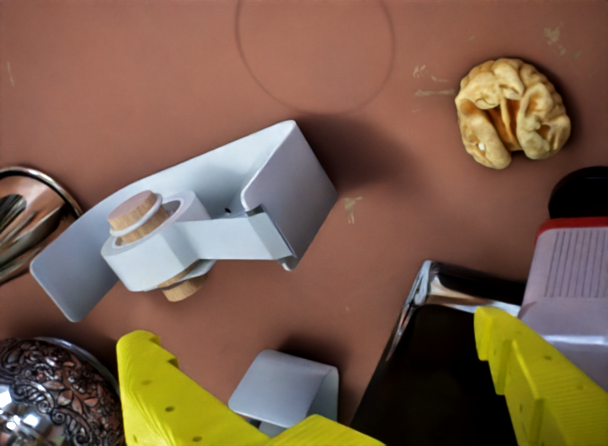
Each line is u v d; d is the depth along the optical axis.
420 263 0.277
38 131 0.307
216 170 0.283
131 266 0.258
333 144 0.262
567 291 0.190
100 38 0.272
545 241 0.210
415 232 0.271
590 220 0.211
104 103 0.288
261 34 0.249
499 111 0.227
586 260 0.198
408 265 0.280
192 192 0.273
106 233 0.305
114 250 0.263
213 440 0.134
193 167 0.286
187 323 0.341
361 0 0.231
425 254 0.274
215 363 0.349
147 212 0.260
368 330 0.305
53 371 0.348
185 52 0.263
